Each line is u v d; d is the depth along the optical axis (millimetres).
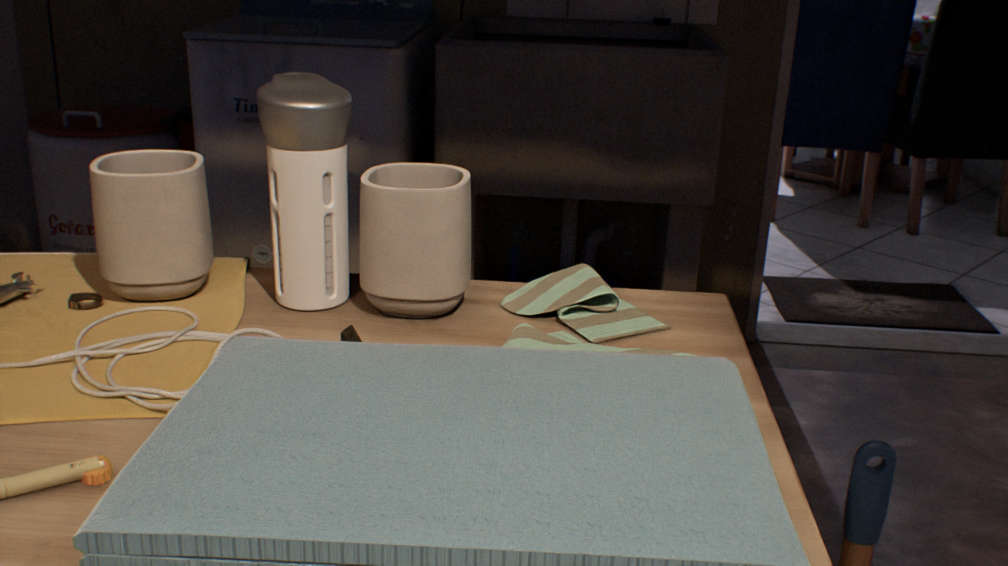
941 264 3467
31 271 790
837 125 3768
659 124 2023
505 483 436
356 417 490
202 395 505
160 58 2618
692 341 704
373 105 2063
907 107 3791
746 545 399
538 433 478
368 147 2095
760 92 2534
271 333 590
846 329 2864
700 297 787
